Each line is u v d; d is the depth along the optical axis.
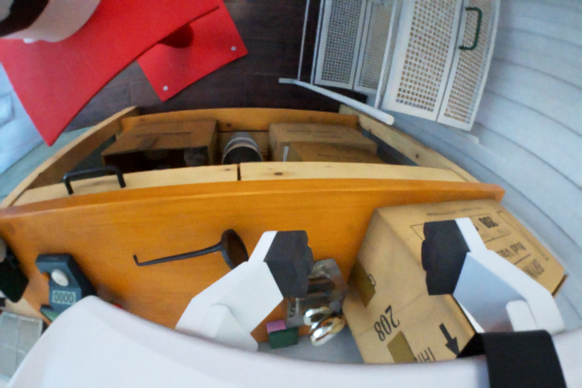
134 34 0.173
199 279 0.314
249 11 0.695
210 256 0.291
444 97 0.388
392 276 0.280
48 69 0.140
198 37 0.705
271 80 0.923
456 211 0.327
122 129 0.679
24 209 0.165
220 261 0.301
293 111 0.839
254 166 0.358
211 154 0.603
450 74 0.354
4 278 0.151
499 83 0.400
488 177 0.513
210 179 0.312
